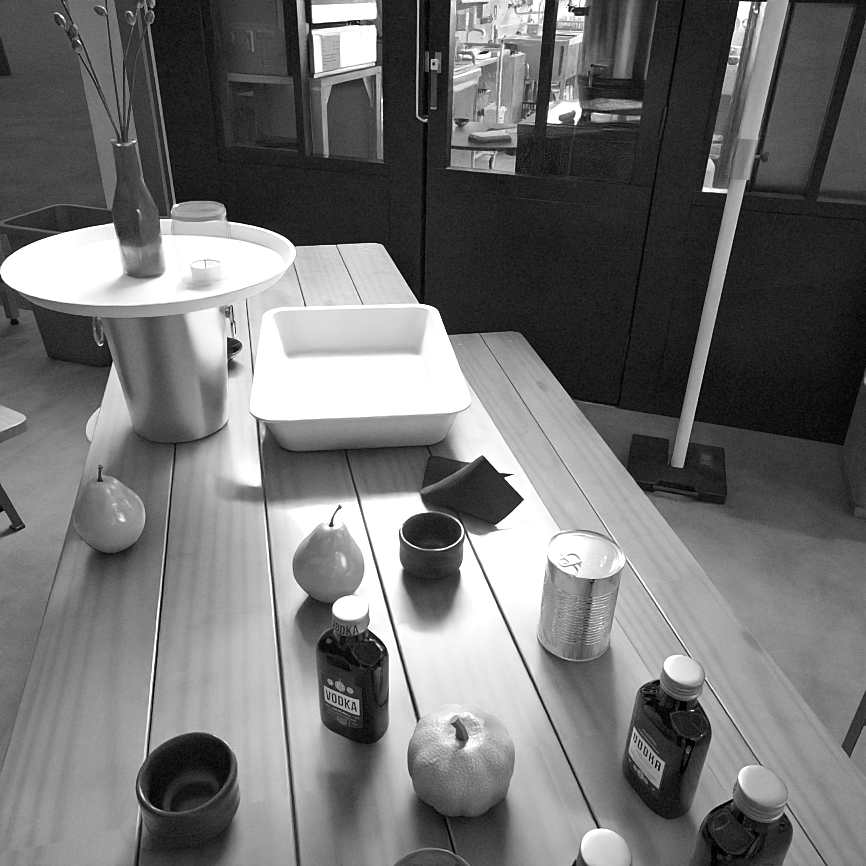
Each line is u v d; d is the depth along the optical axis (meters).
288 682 0.755
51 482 2.402
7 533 2.180
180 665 0.771
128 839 0.616
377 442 1.123
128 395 1.110
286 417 1.058
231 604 0.847
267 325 1.339
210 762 0.650
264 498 1.026
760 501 2.390
